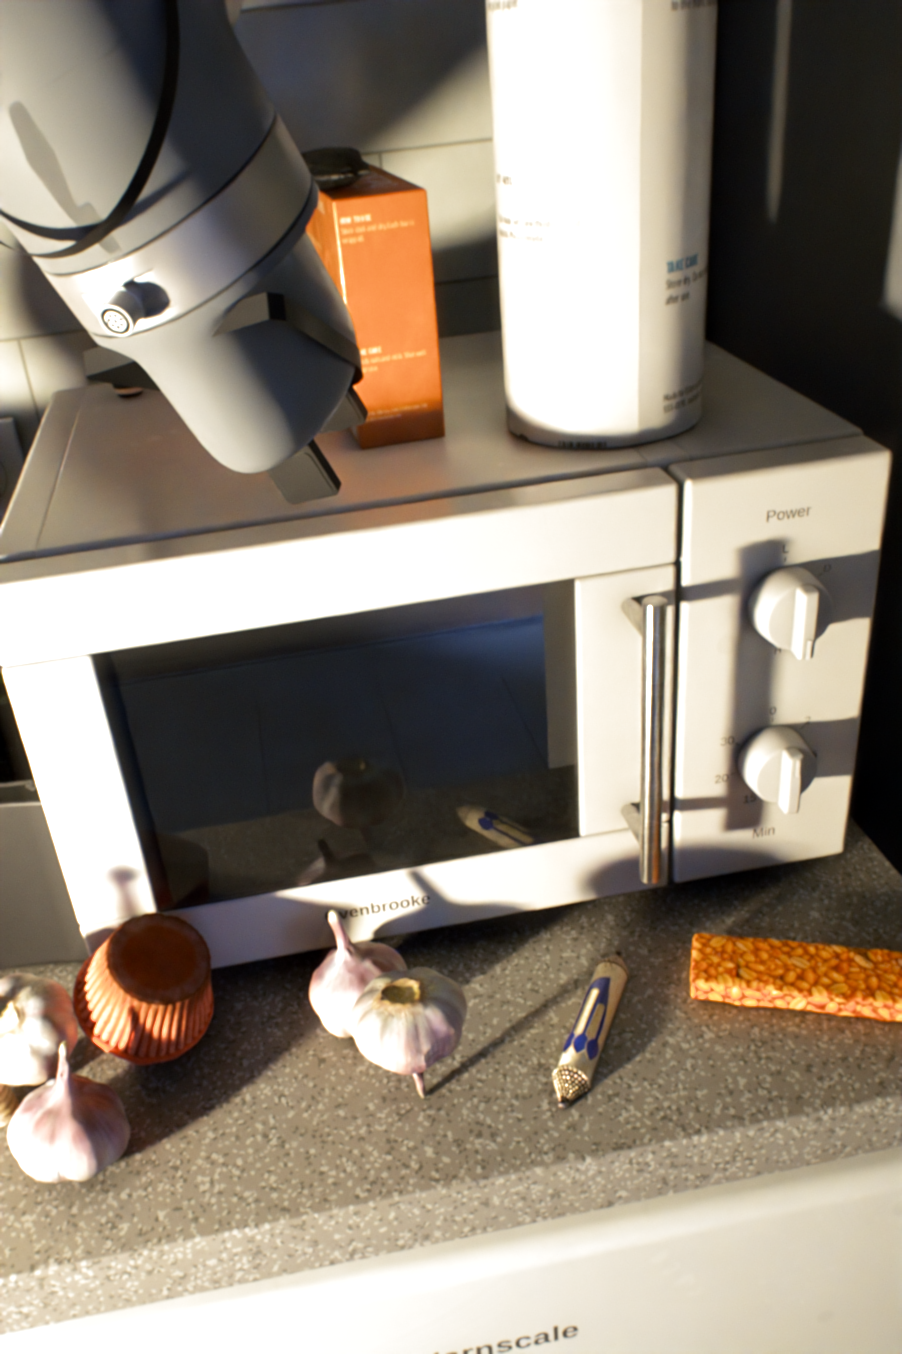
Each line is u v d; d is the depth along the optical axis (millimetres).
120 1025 601
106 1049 610
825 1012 626
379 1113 599
